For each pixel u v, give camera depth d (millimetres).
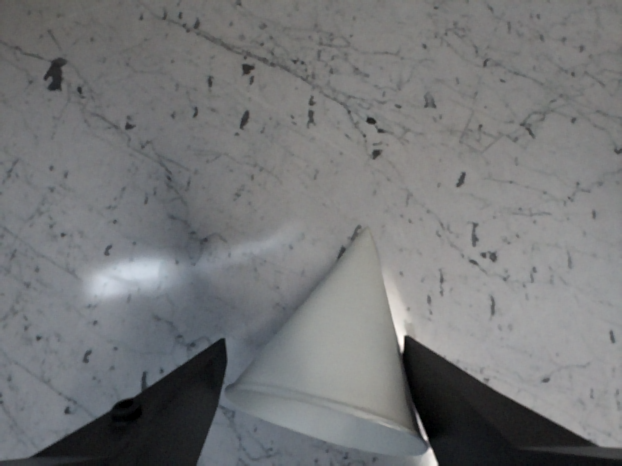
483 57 200
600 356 156
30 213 178
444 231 173
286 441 149
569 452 55
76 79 200
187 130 190
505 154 184
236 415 152
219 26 209
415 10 210
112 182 182
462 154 184
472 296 164
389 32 206
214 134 189
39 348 160
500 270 167
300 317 124
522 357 156
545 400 152
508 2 211
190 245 173
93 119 193
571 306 162
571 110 190
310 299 133
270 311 163
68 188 182
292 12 211
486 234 172
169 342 160
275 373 103
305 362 104
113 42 207
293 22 209
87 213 178
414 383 108
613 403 151
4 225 177
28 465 51
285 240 173
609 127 187
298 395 94
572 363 155
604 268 167
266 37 206
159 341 160
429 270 168
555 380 154
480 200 177
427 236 172
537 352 157
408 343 114
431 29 206
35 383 156
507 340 158
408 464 146
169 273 169
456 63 199
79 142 189
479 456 76
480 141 186
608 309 161
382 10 211
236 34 207
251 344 160
